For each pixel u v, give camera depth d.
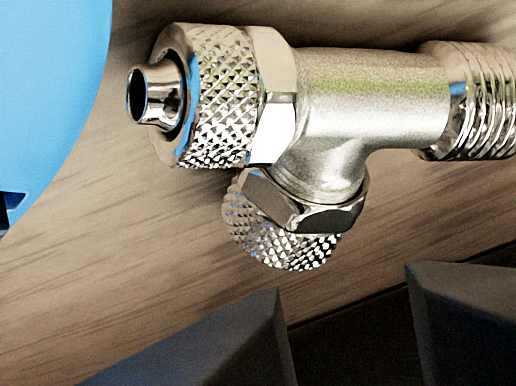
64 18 0.115
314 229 0.141
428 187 0.166
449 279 0.082
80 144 0.142
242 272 0.169
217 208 0.157
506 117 0.140
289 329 0.182
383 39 0.143
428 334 0.084
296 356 0.178
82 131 0.140
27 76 0.118
